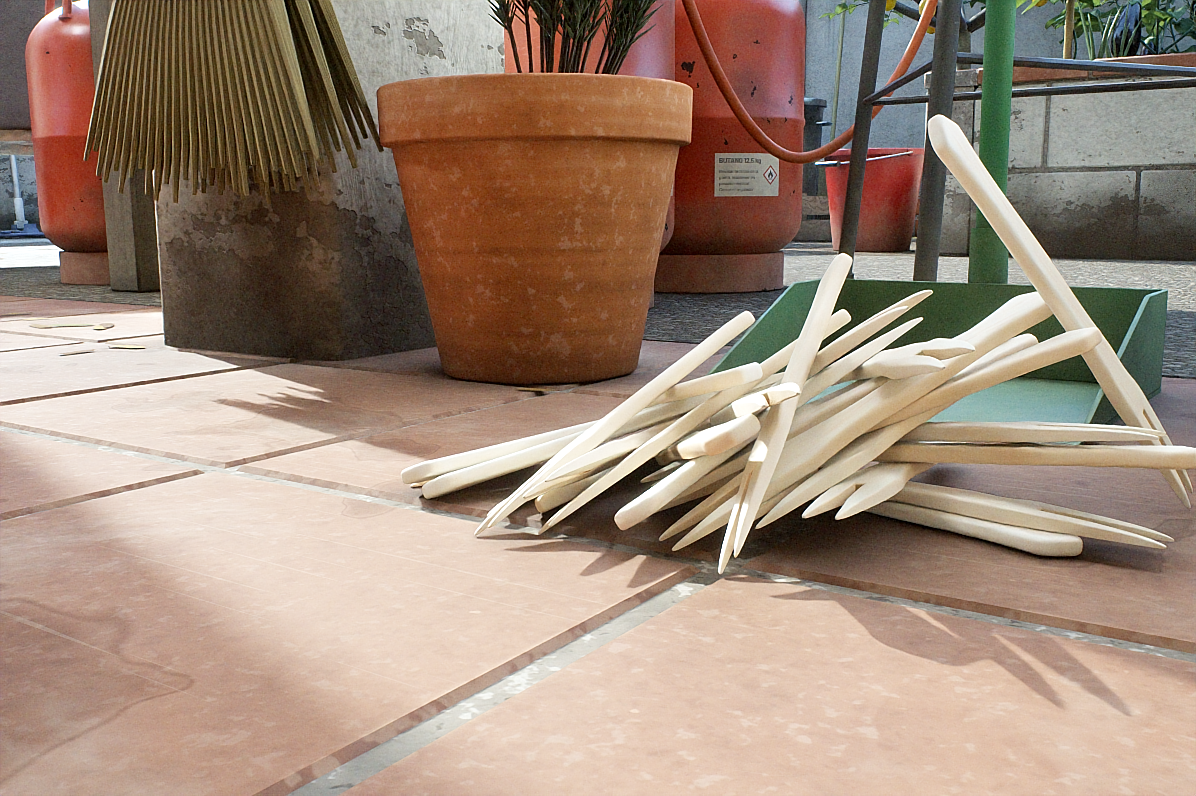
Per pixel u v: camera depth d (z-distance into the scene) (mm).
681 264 1663
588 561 419
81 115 1885
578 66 856
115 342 1126
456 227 806
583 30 843
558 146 773
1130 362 691
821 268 2292
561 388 824
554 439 536
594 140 779
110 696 306
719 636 345
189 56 874
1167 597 376
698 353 532
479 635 348
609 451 460
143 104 912
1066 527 421
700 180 1612
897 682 311
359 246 973
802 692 305
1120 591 382
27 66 1932
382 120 830
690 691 306
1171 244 2492
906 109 5376
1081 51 4913
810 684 310
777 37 1609
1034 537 419
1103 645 336
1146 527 457
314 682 314
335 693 307
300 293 976
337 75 868
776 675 316
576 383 841
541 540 446
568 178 782
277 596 384
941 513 452
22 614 369
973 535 441
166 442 639
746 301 1528
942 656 329
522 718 291
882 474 448
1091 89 1341
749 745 275
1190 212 2462
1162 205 2491
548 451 517
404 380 859
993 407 707
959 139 454
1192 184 2453
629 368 873
